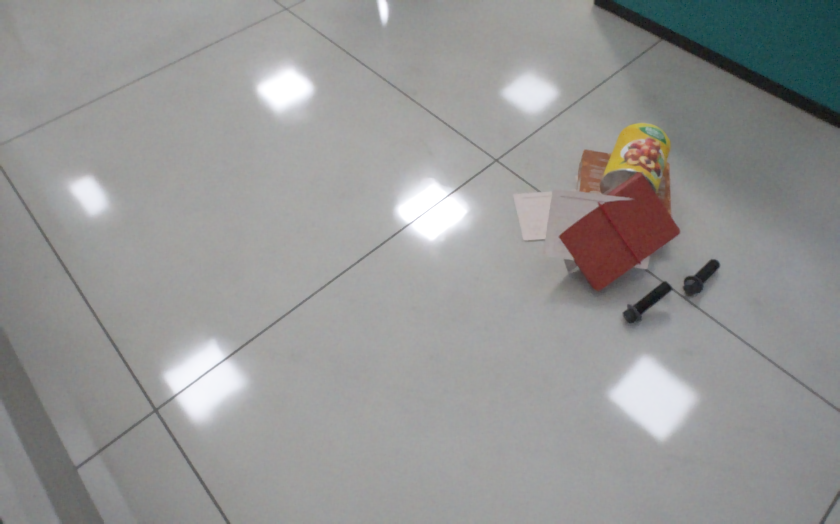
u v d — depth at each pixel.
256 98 0.983
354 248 0.792
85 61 1.051
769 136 0.918
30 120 0.955
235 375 0.682
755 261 0.774
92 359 0.696
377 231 0.809
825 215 0.820
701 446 0.628
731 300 0.738
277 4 1.157
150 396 0.667
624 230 0.716
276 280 0.762
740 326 0.715
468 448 0.630
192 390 0.672
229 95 0.989
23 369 0.685
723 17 0.955
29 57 1.059
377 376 0.681
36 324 0.725
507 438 0.636
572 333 0.712
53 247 0.797
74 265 0.779
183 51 1.066
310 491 0.604
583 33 1.089
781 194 0.845
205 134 0.931
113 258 0.785
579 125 0.936
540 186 0.857
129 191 0.859
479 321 0.723
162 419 0.651
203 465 0.620
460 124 0.939
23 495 0.473
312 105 0.971
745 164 0.882
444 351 0.699
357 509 0.593
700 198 0.841
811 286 0.749
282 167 0.885
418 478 0.611
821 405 0.654
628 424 0.644
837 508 0.590
